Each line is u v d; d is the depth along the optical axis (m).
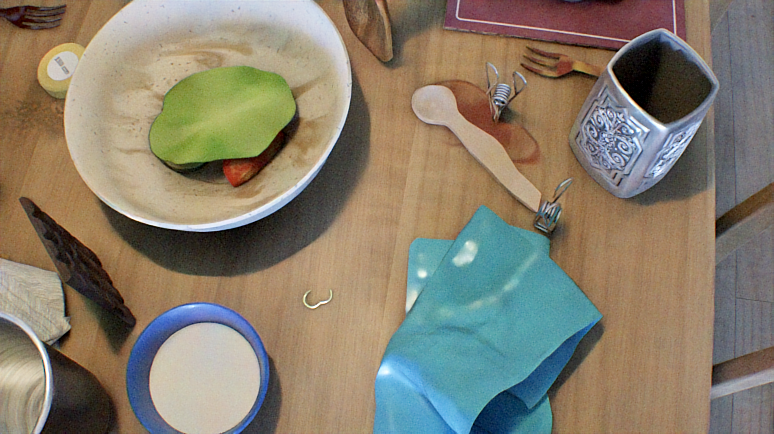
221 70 0.578
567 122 0.592
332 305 0.542
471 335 0.495
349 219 0.566
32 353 0.467
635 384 0.515
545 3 0.630
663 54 0.517
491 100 0.559
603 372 0.519
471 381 0.450
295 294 0.545
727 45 1.494
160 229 0.566
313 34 0.563
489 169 0.572
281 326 0.537
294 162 0.561
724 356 1.258
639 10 0.627
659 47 0.513
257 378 0.503
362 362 0.526
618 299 0.539
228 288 0.548
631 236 0.556
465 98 0.602
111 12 0.643
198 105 0.572
